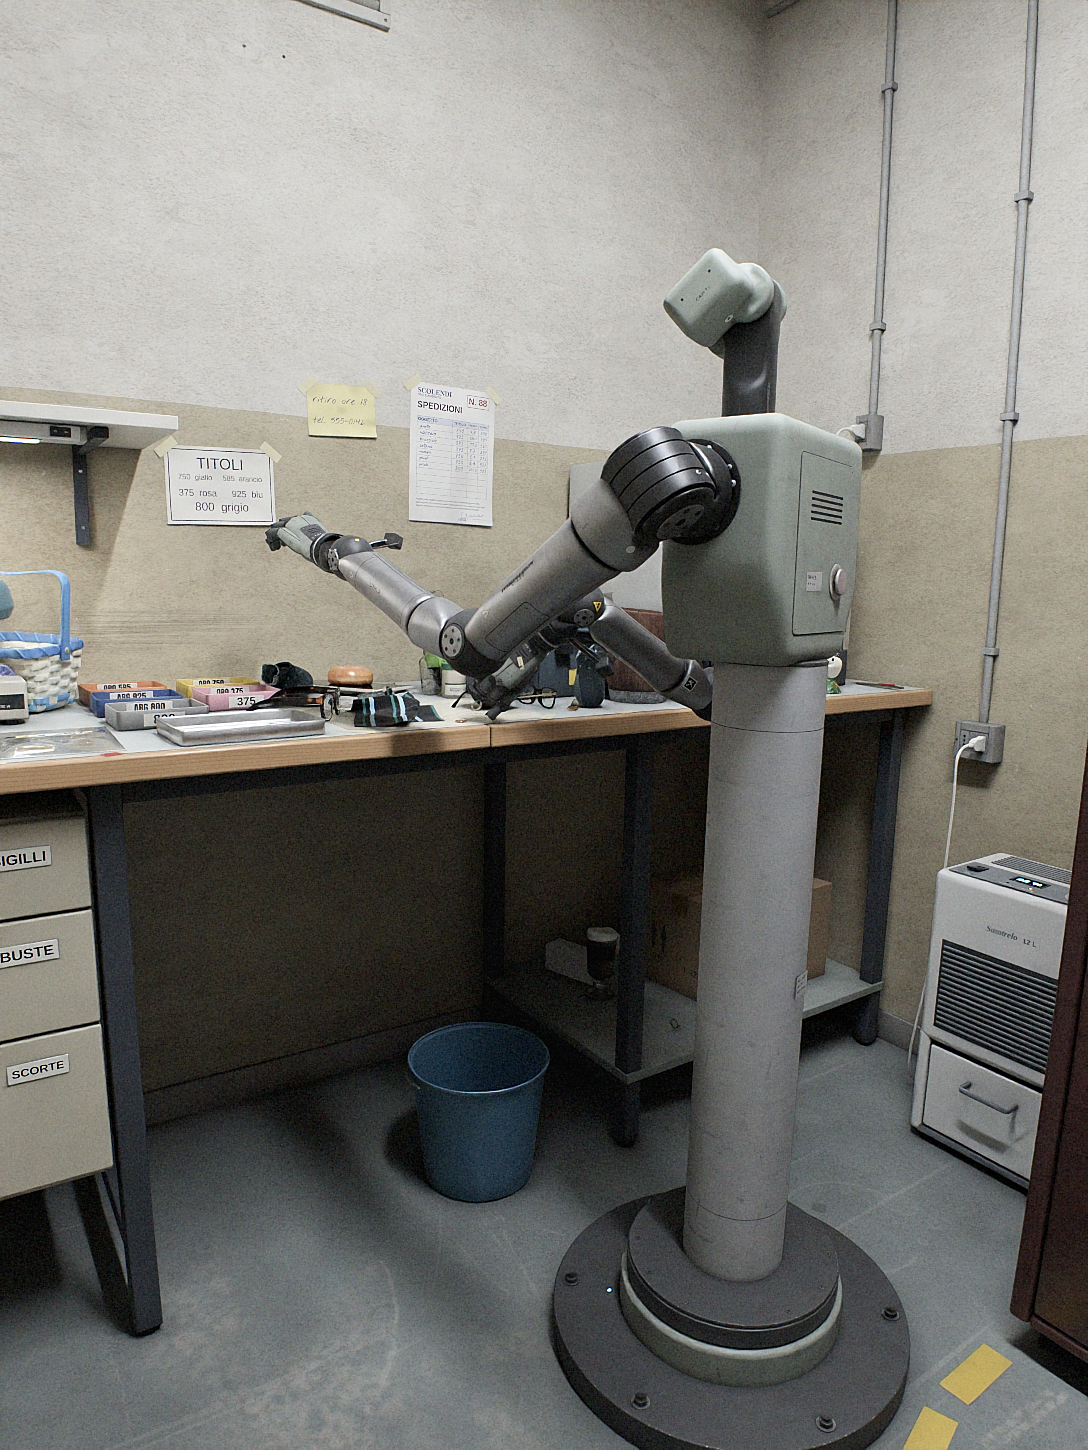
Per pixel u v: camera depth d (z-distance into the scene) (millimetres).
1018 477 1948
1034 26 1803
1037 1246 1307
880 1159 1836
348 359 1906
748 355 1191
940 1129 1857
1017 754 1999
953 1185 1752
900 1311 1376
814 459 1122
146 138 1631
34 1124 1217
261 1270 1498
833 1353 1296
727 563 1113
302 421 1872
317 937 2057
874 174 2170
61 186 1568
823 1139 1903
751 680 1183
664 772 2571
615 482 1036
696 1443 1151
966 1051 1797
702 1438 1158
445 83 1930
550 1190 1728
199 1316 1394
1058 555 1891
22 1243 1529
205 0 1646
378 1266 1518
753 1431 1168
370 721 1467
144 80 1613
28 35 1501
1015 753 2003
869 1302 1394
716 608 1142
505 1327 1396
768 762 1191
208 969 1927
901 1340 1319
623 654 1467
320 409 1888
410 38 1873
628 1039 1819
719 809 1239
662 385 2374
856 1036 2311
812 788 1218
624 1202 1698
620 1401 1214
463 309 2034
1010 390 1924
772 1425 1178
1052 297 1852
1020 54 1851
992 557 2012
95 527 1686
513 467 2164
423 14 1879
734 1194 1293
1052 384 1870
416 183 1929
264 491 1849
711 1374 1243
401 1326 1392
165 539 1758
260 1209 1649
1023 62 1848
